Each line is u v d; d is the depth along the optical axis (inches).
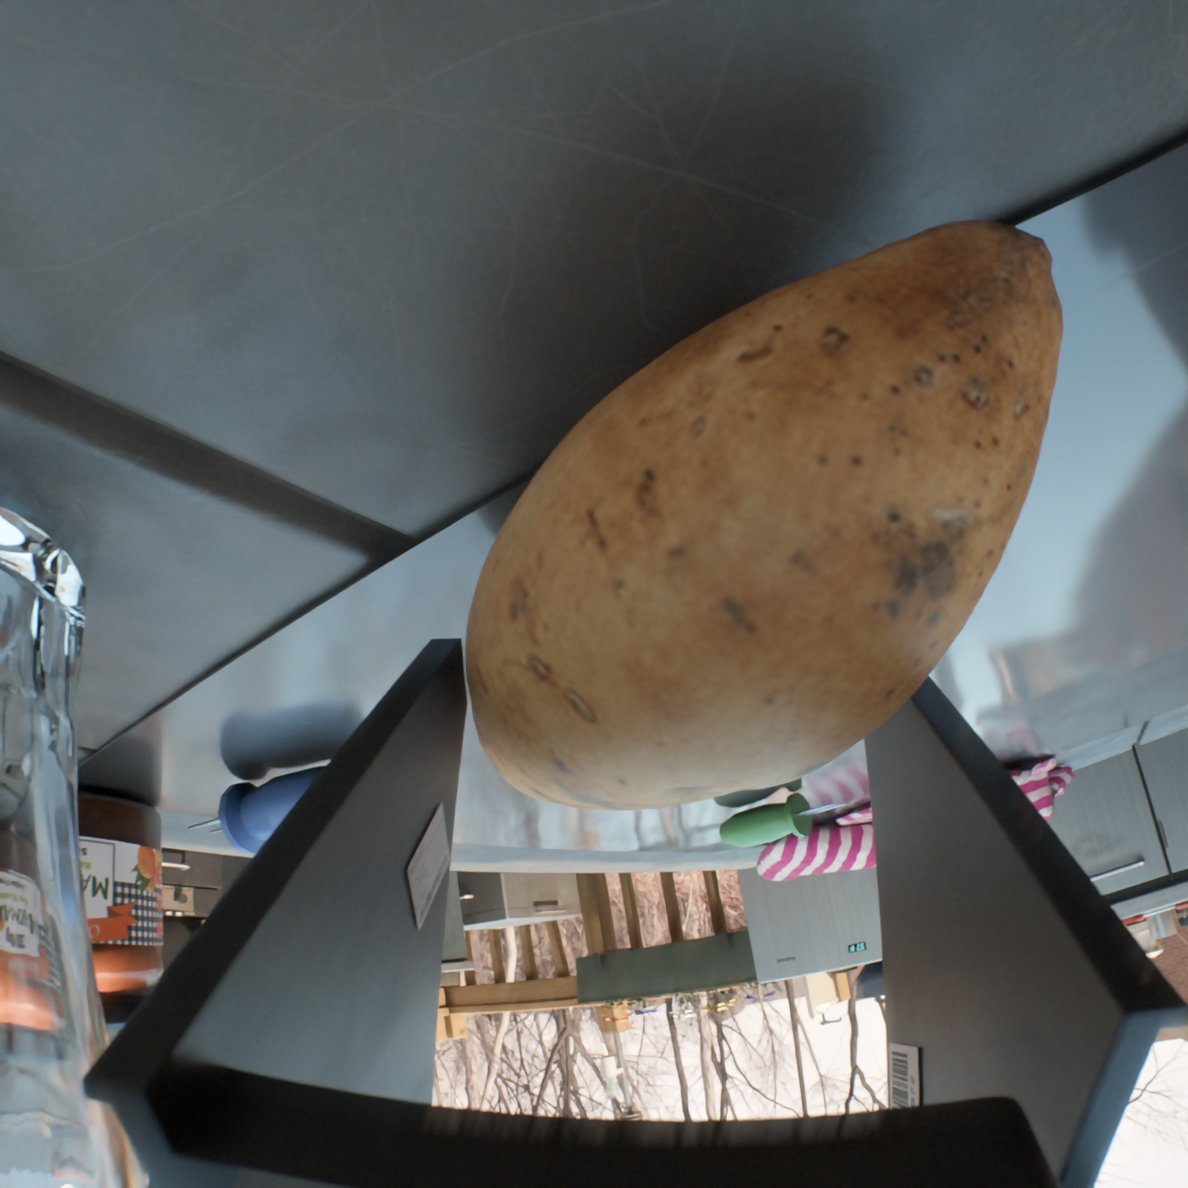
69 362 2.93
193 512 4.17
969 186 2.90
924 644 2.63
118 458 3.62
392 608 5.52
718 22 2.16
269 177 2.42
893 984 3.28
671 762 2.98
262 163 2.36
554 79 2.30
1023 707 12.59
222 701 6.63
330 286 2.97
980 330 2.23
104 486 3.76
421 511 4.61
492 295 3.20
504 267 3.07
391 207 2.68
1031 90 2.45
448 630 6.00
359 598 5.31
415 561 4.98
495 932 123.56
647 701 2.81
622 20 2.13
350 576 5.16
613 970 97.60
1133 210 2.95
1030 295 2.24
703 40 2.23
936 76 2.39
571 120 2.47
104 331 2.84
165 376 3.18
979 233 2.29
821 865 21.57
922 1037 2.79
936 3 2.13
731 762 2.91
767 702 2.67
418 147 2.46
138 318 2.83
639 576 2.67
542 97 2.37
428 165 2.54
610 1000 95.87
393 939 2.99
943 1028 2.57
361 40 2.03
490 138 2.49
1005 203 2.99
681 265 3.21
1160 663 12.07
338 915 2.46
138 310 2.80
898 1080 2.98
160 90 2.00
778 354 2.45
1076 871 1.99
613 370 3.77
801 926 70.67
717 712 2.73
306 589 5.21
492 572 3.39
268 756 8.28
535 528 3.07
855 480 2.33
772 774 3.01
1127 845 54.48
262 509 4.36
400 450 4.06
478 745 8.94
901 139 2.67
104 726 6.99
